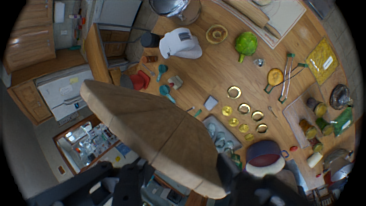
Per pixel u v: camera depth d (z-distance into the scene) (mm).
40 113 813
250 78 435
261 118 467
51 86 763
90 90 83
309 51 232
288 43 279
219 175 78
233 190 51
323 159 293
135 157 2123
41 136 970
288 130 414
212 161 104
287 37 270
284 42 287
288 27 247
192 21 424
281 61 328
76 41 1167
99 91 95
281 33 277
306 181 404
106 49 1430
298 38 242
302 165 406
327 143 266
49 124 1210
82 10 802
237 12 330
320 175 298
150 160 70
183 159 79
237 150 638
